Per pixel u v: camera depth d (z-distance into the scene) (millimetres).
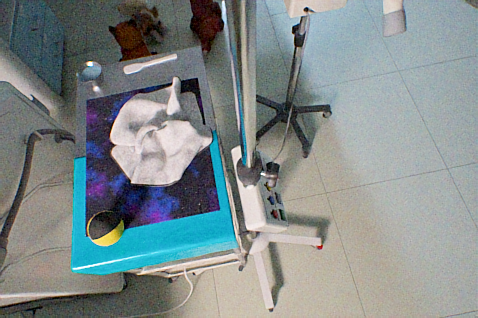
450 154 1430
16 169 726
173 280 1259
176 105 650
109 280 1086
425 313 1191
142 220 595
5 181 684
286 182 1441
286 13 1852
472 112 1504
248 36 242
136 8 1842
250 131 390
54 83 1592
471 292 1206
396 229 1320
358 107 1565
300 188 1424
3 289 631
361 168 1438
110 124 688
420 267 1255
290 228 1357
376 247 1298
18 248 693
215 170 625
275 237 1245
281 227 648
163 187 619
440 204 1346
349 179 1422
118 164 643
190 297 1281
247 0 212
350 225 1342
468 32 1691
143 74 737
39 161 820
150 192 617
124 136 646
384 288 1236
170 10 1941
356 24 1776
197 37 1835
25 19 1445
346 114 1554
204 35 1756
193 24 1741
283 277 1282
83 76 731
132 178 608
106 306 1293
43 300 888
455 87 1565
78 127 693
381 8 1808
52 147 893
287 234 1348
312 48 1734
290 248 1325
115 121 662
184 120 653
